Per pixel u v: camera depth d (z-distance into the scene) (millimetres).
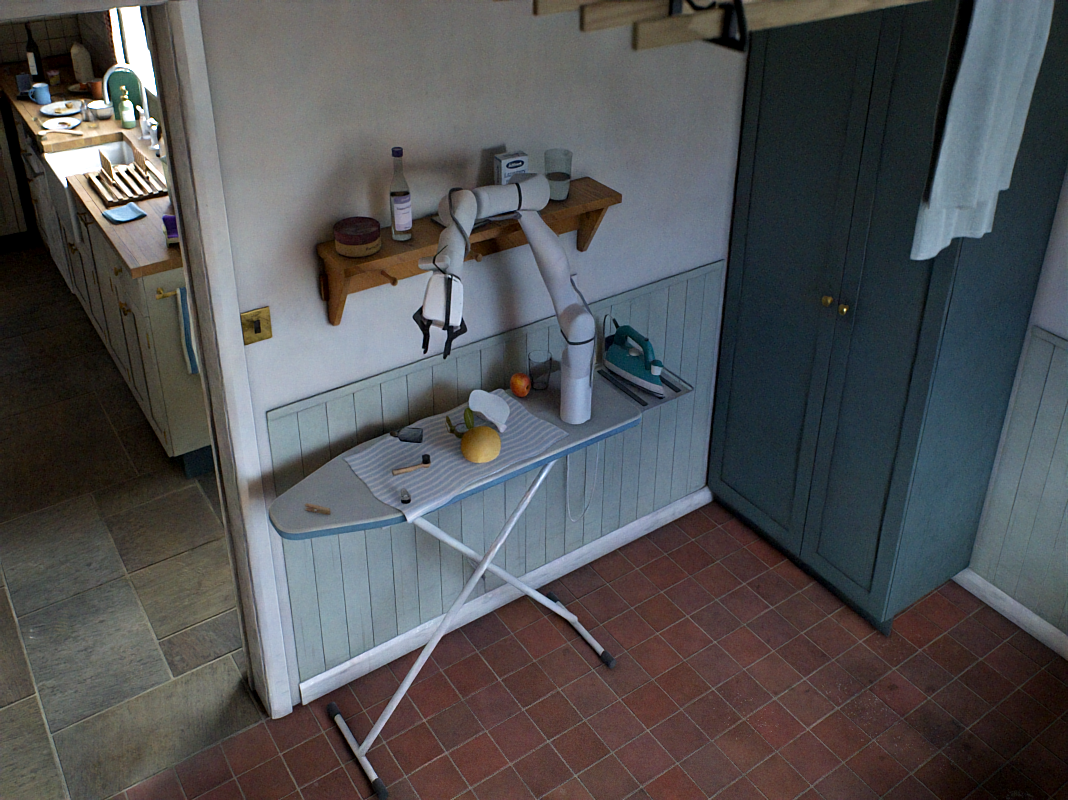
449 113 2955
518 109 3093
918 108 3053
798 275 3630
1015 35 1641
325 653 3439
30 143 5603
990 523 3825
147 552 4096
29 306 5885
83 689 3494
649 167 3504
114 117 5647
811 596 3937
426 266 2481
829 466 3718
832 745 3342
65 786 3171
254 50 2554
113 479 4502
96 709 3422
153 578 3968
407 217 2847
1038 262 3379
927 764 3284
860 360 3482
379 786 3139
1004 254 3224
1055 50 2959
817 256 3532
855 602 3774
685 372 4019
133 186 4678
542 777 3220
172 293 4088
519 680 3557
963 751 3329
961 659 3670
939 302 3146
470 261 3198
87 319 5761
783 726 3404
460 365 3323
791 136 3501
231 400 2860
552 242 2883
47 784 3172
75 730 3348
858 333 3460
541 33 3041
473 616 3793
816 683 3565
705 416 4201
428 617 3670
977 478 3716
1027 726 3419
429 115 2919
